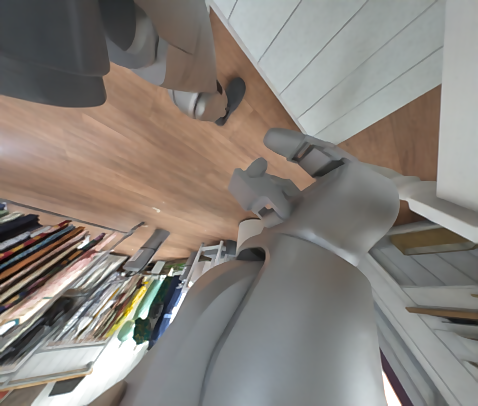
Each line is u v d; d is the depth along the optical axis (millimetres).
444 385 634
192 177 825
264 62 300
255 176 81
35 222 1053
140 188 952
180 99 236
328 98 346
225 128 566
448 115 101
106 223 1548
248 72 419
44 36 50
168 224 1455
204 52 140
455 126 103
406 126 515
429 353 707
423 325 771
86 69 65
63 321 2223
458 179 136
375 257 1120
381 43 268
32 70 56
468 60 75
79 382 1887
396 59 284
